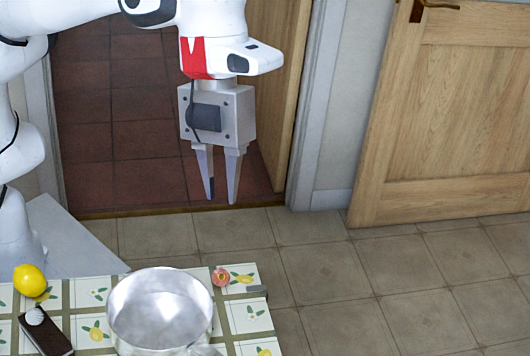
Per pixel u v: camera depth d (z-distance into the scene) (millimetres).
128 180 2664
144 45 3549
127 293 1240
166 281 1271
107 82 3210
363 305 2337
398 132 2371
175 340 1208
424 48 2150
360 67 2294
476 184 2661
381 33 2220
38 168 2170
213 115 807
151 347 1186
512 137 2554
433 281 2478
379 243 2598
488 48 2221
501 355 2239
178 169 2766
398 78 2189
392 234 2649
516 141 2576
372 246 2579
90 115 2974
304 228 2602
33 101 1994
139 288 1259
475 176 2632
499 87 2357
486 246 2675
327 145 2494
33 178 2210
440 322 2323
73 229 1599
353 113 2425
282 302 2293
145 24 799
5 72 990
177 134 2954
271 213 2640
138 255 2356
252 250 2466
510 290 2496
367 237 2614
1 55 969
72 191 2560
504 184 2711
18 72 1025
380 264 2508
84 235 1590
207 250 2431
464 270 2547
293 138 2548
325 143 2485
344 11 2105
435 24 2080
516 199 2802
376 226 2672
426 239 2655
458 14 2076
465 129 2453
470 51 2209
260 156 2917
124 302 1243
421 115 2346
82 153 2753
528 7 2127
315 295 2341
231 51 766
